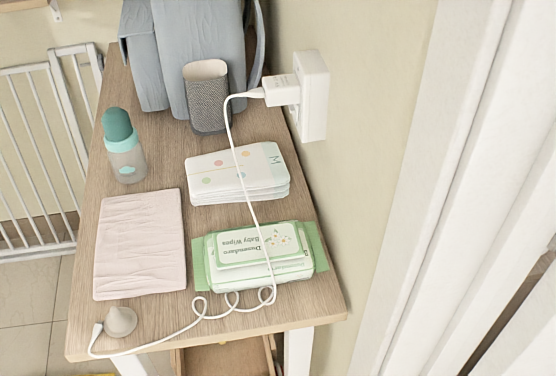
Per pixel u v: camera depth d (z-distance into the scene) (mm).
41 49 1214
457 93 277
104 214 768
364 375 593
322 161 721
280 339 1411
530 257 407
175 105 938
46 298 1521
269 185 779
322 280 682
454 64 275
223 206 790
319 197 780
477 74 256
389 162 441
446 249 368
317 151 745
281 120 953
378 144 464
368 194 519
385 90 423
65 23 1177
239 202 796
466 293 430
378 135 460
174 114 962
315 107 638
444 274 398
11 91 1284
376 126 462
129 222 754
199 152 889
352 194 582
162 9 787
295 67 645
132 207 778
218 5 798
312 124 658
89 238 746
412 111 373
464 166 304
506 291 449
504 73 249
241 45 874
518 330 469
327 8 567
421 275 401
